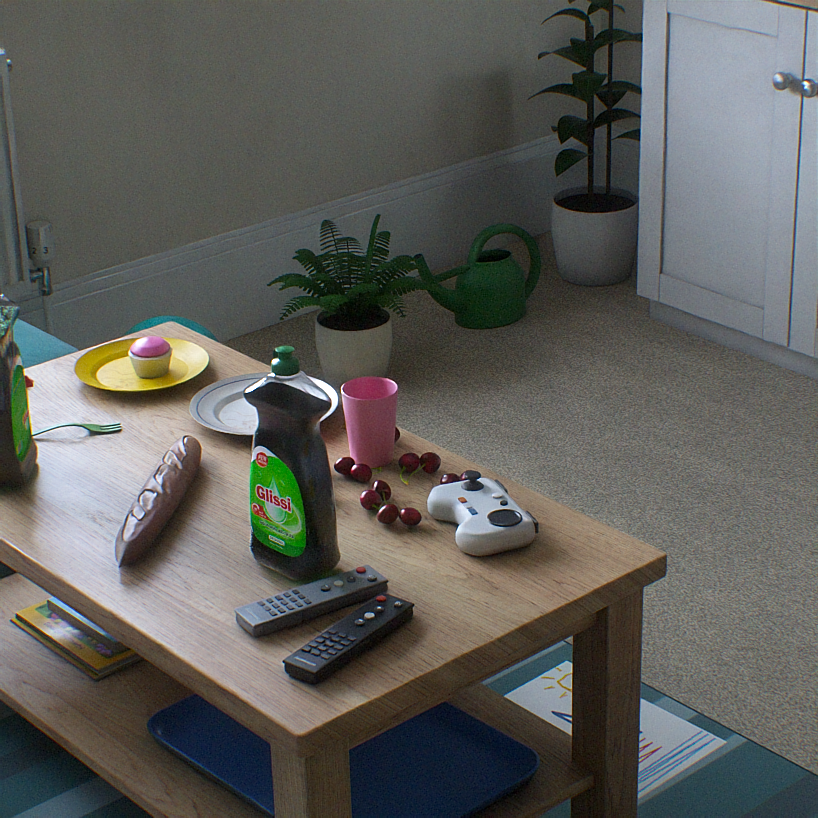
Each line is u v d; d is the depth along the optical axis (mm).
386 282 3836
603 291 4308
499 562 2365
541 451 3619
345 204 4224
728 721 2831
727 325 3950
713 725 2812
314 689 2129
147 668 2719
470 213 4466
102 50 3730
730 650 3000
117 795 2697
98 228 3844
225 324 4098
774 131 3717
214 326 4081
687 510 3402
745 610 3103
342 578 2304
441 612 2266
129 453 2652
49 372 2897
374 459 2588
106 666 2700
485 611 2265
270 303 4161
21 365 2571
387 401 2555
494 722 2583
